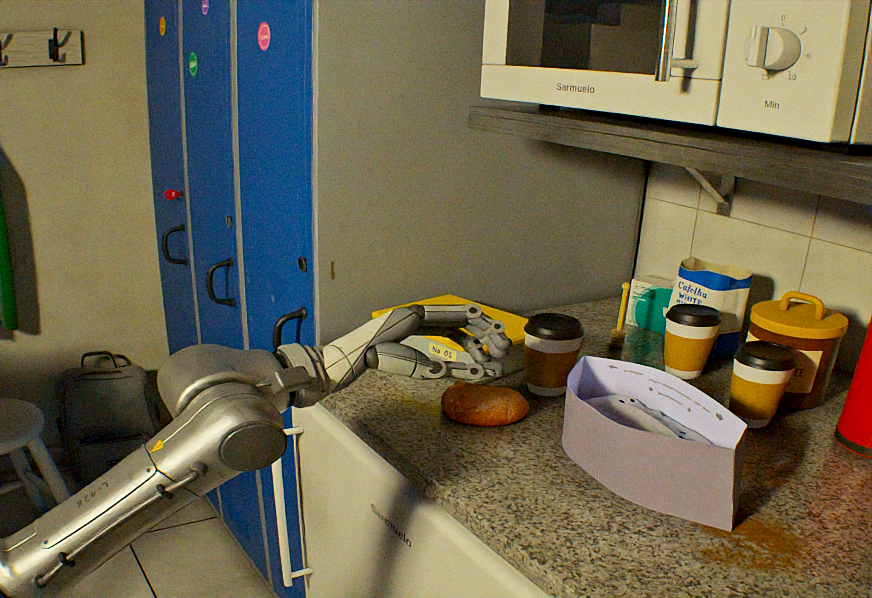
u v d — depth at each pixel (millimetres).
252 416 554
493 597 684
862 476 744
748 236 1108
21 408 1694
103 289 2068
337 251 1032
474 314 714
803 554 619
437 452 788
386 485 830
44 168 1868
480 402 843
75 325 2066
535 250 1198
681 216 1209
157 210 1771
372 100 971
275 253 1151
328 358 654
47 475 1670
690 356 957
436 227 1093
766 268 1092
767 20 584
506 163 1108
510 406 844
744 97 622
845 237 975
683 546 634
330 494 984
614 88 745
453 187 1081
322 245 1018
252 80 1106
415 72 983
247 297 1306
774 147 632
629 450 687
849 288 984
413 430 833
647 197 1272
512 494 714
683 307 973
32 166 1851
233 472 560
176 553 1808
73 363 2103
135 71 1883
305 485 1060
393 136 1005
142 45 1865
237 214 1269
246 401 564
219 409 556
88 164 1920
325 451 964
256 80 1092
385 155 1011
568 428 775
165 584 1690
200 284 1555
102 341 2122
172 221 1663
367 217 1034
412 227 1074
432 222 1087
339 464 934
